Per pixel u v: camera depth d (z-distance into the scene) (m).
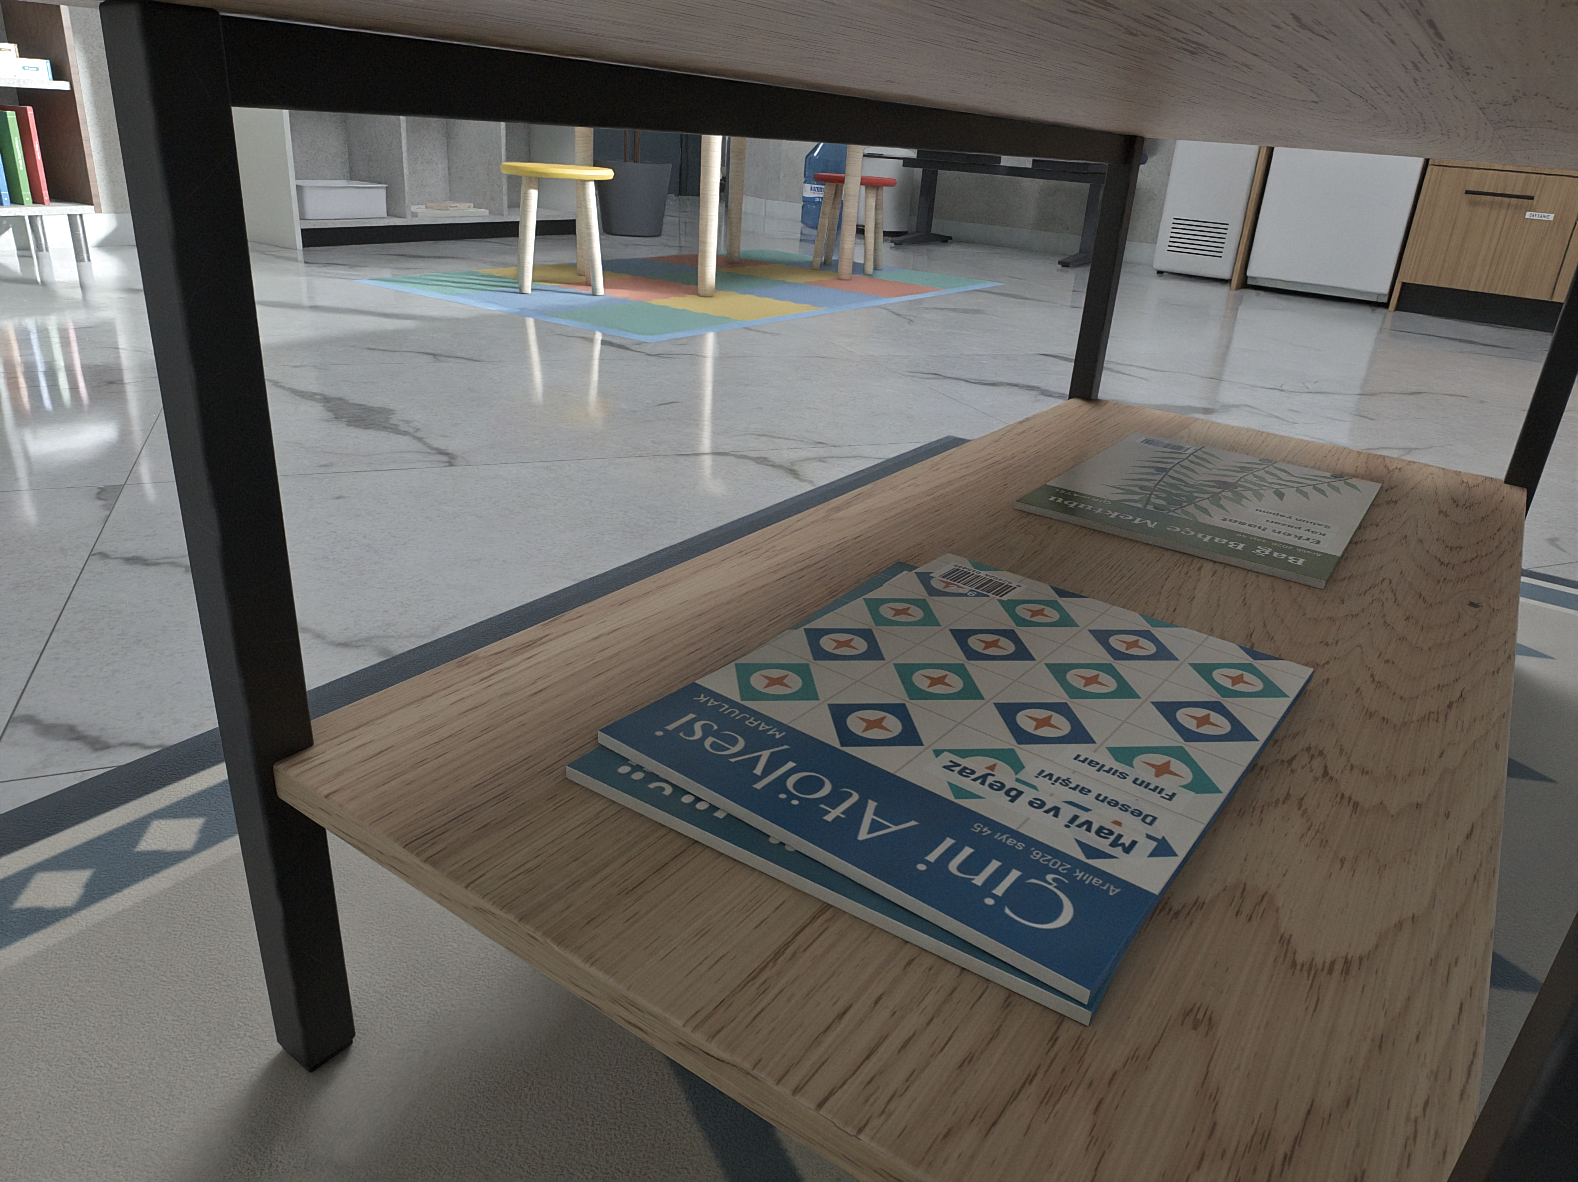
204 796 0.627
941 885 0.335
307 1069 0.452
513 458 1.311
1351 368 2.376
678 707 0.427
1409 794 0.424
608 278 2.847
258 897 0.421
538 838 0.362
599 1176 0.418
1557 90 0.251
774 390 1.756
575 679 0.466
